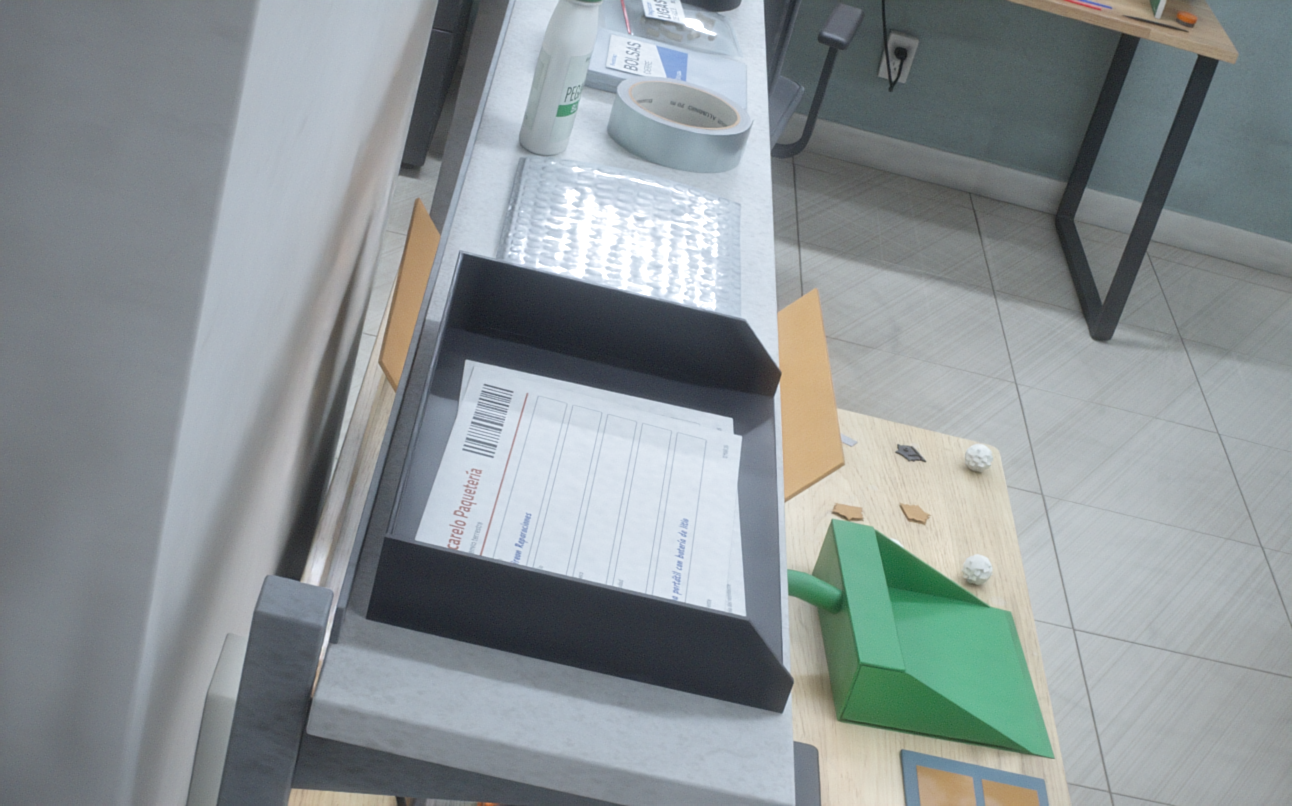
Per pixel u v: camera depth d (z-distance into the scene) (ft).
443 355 3.925
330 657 3.103
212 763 4.361
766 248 4.719
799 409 5.809
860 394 14.263
